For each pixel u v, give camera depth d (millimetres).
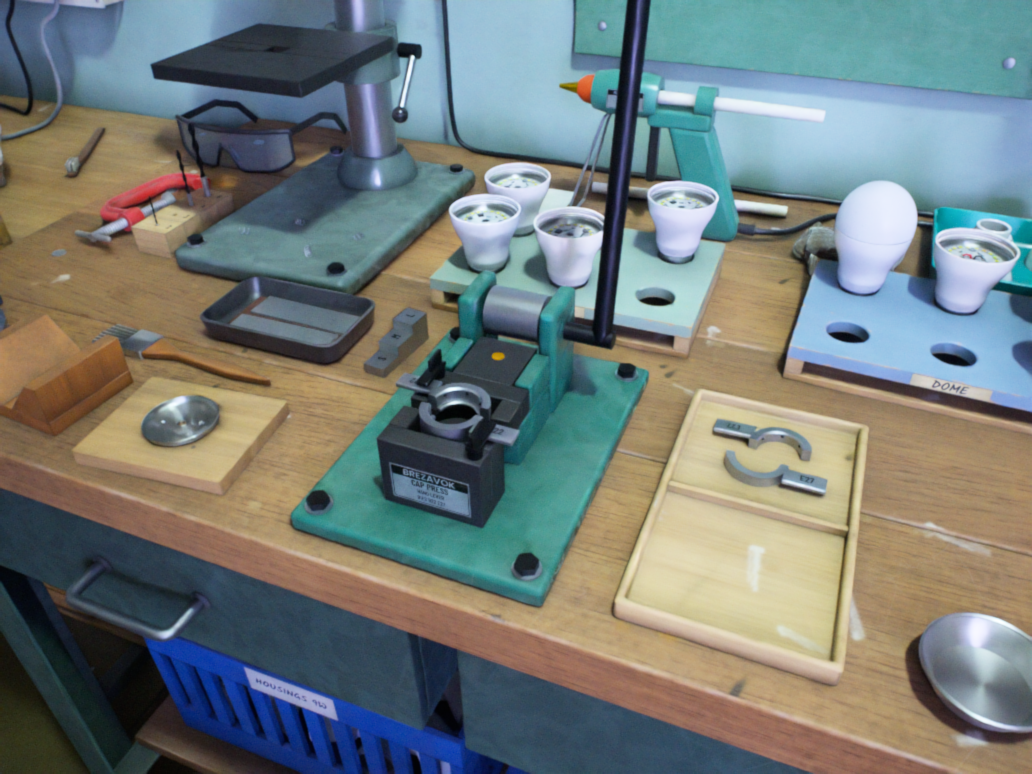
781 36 785
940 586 448
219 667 900
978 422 559
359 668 579
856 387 584
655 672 408
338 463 512
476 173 918
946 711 388
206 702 987
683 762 491
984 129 775
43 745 1244
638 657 414
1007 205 804
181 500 507
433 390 482
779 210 815
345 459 515
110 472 528
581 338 521
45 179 968
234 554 499
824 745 388
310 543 478
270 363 627
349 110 807
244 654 637
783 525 478
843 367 578
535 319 520
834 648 405
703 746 474
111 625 1204
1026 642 400
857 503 480
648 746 495
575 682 437
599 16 839
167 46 1081
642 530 465
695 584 443
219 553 505
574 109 918
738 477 506
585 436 531
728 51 811
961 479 516
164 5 1046
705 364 618
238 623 611
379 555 466
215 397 571
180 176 883
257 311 668
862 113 807
